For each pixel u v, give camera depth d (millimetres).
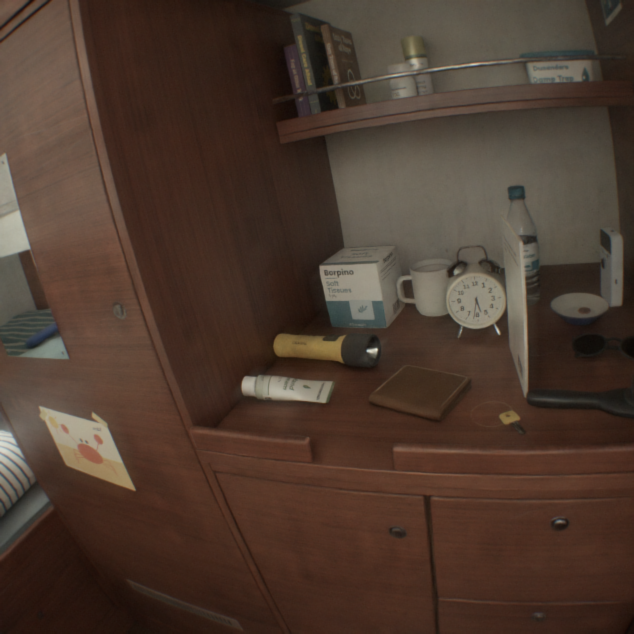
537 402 563
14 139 557
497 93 707
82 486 892
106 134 503
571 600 543
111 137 511
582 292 846
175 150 620
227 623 938
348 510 606
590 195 938
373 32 960
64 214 574
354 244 1171
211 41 682
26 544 962
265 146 842
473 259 1082
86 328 650
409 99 768
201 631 1039
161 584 973
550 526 499
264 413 701
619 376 577
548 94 674
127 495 820
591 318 700
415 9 908
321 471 569
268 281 845
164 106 594
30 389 807
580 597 535
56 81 489
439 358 744
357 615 726
